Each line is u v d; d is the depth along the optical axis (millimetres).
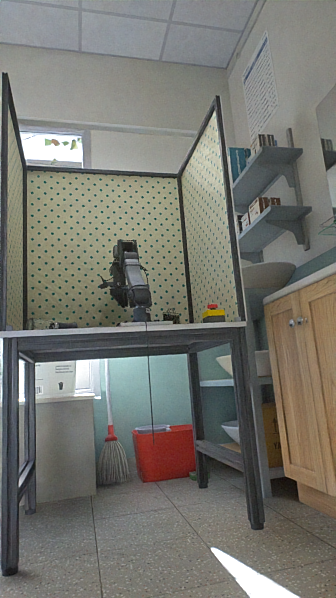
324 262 2042
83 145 2825
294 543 1219
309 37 2114
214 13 2737
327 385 1339
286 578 1014
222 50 3051
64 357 1892
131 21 2748
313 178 2115
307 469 1471
